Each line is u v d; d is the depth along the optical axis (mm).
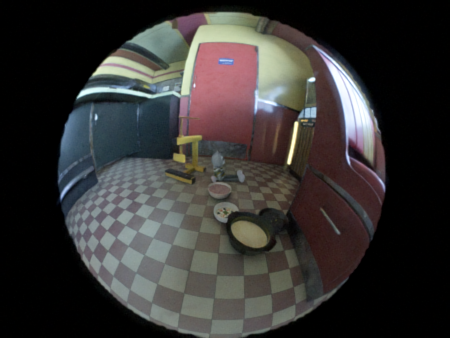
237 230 422
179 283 216
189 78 1098
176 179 894
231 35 634
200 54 880
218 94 1198
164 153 1349
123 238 301
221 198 677
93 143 480
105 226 297
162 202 605
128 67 910
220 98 1223
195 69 1018
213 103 1257
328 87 157
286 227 430
